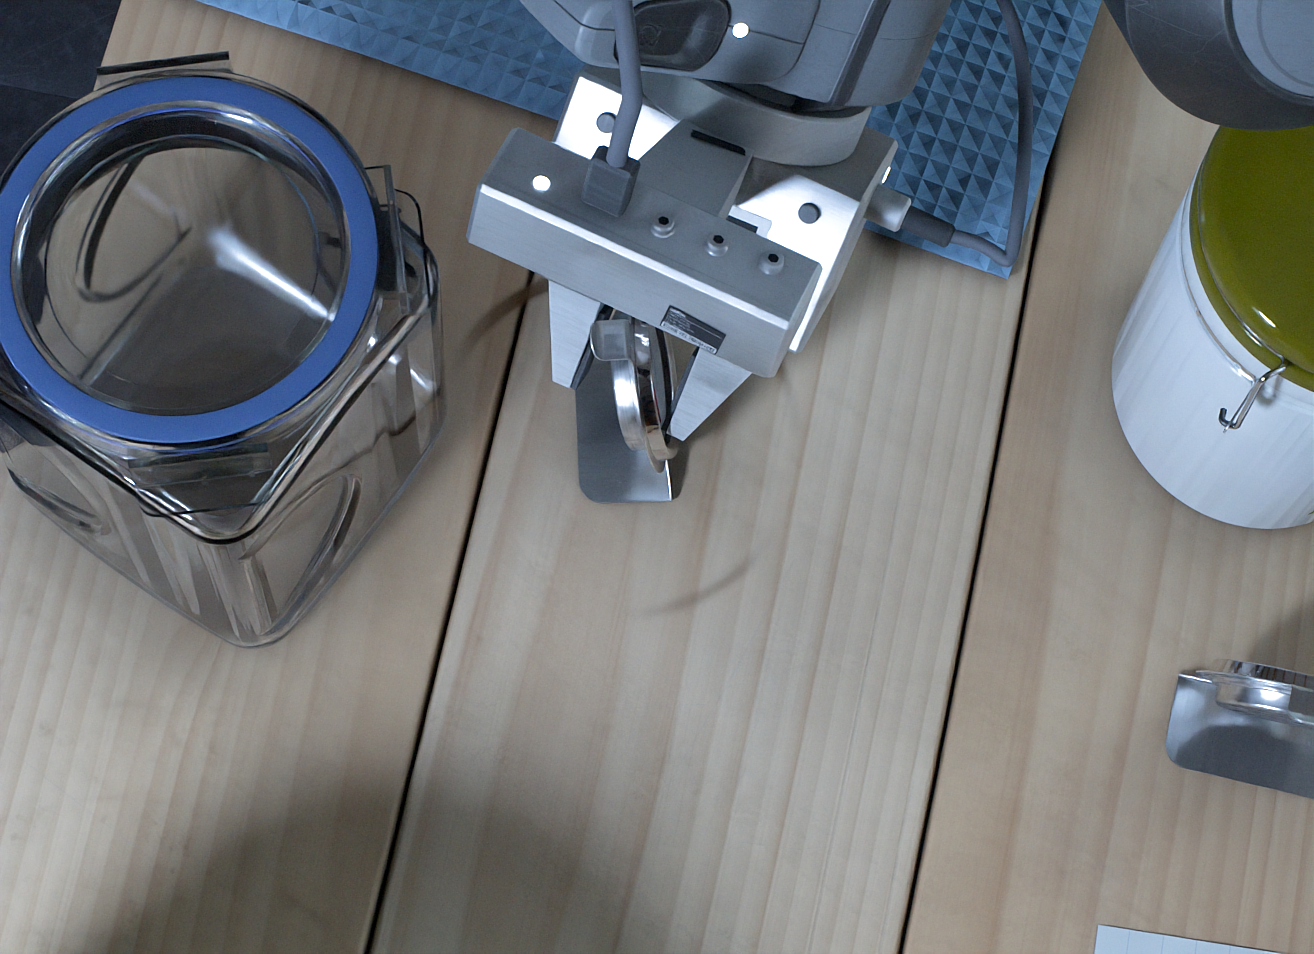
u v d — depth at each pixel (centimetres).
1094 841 90.7
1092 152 97.1
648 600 92.9
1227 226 79.8
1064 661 92.3
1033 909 90.1
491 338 95.3
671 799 91.1
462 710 91.9
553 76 97.3
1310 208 79.9
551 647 92.5
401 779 91.4
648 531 93.5
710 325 76.5
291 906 90.3
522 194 76.1
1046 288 95.8
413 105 97.6
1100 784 91.2
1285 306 79.2
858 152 85.1
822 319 95.5
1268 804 91.0
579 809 91.1
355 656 92.4
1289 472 87.6
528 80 97.3
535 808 91.1
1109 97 97.7
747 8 78.1
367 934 90.2
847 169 83.8
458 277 95.9
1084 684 92.1
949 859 90.6
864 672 92.2
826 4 78.6
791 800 91.1
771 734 91.7
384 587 93.0
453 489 93.9
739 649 92.4
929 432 94.4
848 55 79.6
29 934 90.1
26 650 92.5
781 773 91.4
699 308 76.1
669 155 79.7
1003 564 93.2
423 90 97.8
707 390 88.7
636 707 92.0
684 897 90.3
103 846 90.8
